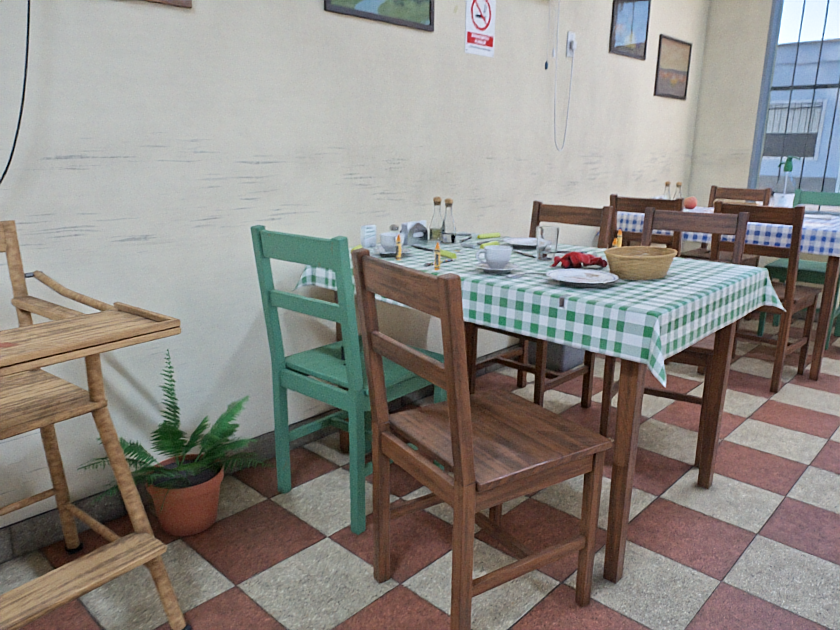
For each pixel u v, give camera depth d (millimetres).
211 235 2019
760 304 1993
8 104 1566
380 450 1574
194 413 2088
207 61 1909
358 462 1821
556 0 3046
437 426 1546
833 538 1889
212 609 1571
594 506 1520
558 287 1674
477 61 2783
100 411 1344
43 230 1671
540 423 1570
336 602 1600
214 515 1917
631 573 1722
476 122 2851
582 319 1538
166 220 1905
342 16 2230
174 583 1663
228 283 2093
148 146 1828
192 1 1845
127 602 1592
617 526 1639
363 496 1863
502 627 1522
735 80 4385
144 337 1142
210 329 2076
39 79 1604
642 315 1435
